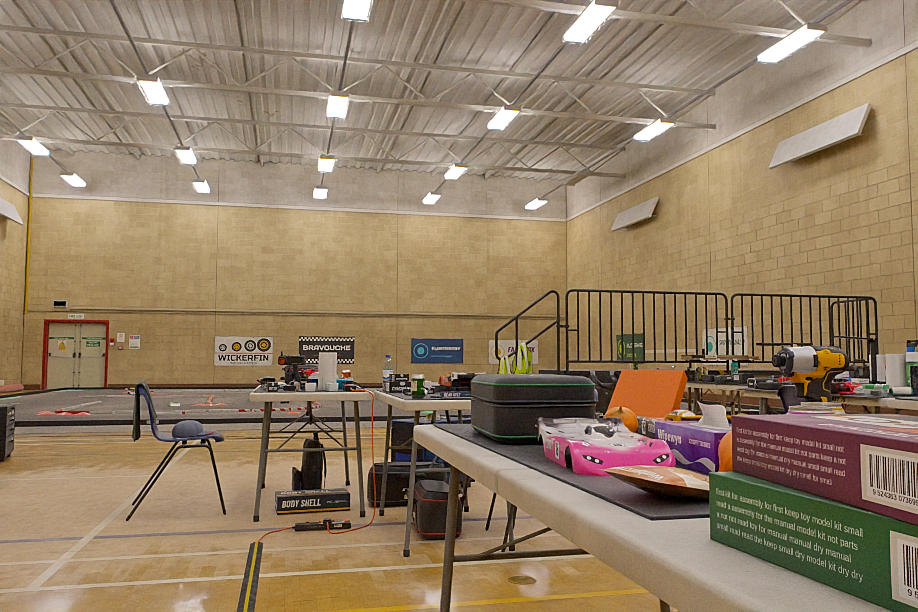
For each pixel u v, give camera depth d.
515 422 1.621
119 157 23.609
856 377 5.087
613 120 16.929
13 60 16.252
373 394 4.332
